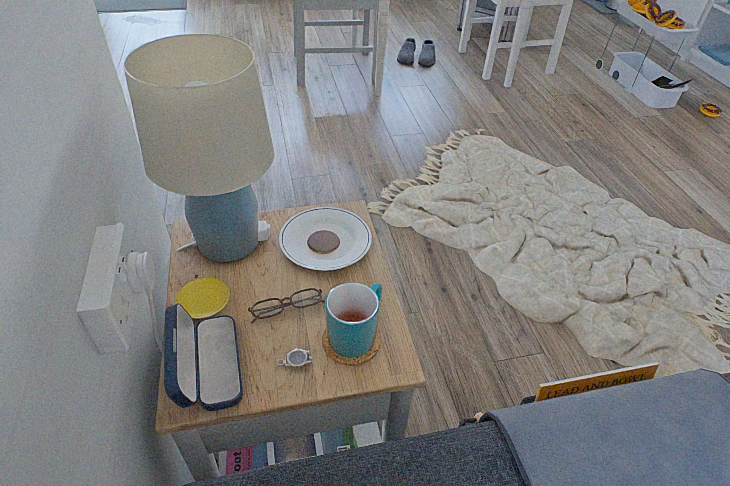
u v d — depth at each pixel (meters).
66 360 0.519
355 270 0.935
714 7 2.831
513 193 1.966
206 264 0.929
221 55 0.808
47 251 0.506
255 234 0.937
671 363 1.446
